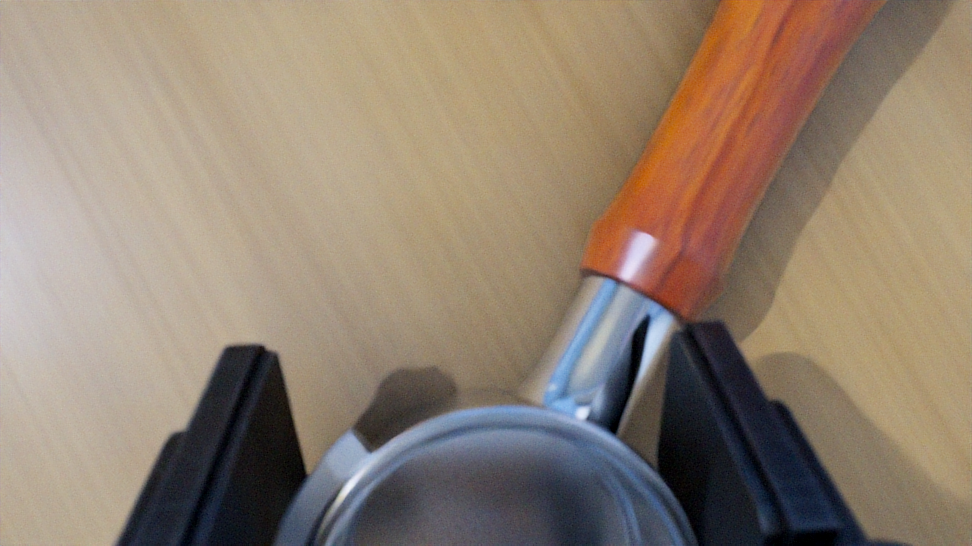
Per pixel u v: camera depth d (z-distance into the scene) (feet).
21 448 0.410
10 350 0.415
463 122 0.457
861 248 0.473
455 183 0.452
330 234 0.441
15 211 0.424
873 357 0.465
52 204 0.427
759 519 0.248
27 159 0.428
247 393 0.309
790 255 0.468
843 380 0.462
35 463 0.410
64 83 0.435
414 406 0.434
